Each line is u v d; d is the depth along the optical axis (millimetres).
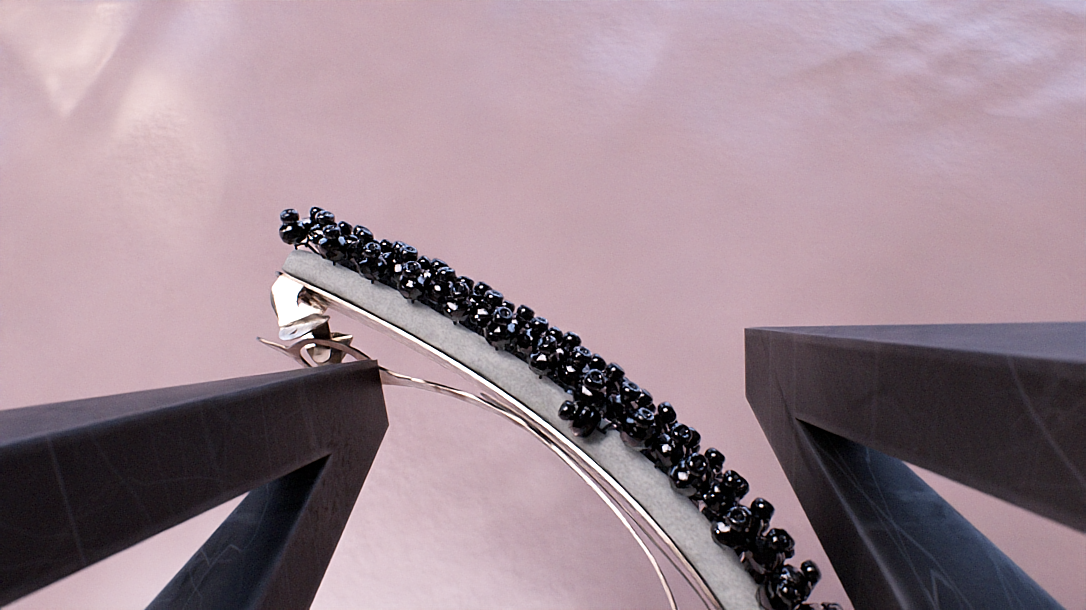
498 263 203
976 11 241
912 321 183
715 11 252
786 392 89
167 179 232
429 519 167
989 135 212
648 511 90
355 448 97
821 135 218
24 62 271
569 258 202
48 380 196
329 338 109
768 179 211
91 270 215
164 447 61
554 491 168
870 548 71
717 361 182
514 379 98
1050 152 207
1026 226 195
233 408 71
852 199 204
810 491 85
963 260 191
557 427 95
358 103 243
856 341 69
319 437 88
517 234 208
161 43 270
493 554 161
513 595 156
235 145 238
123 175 235
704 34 247
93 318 205
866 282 190
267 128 241
